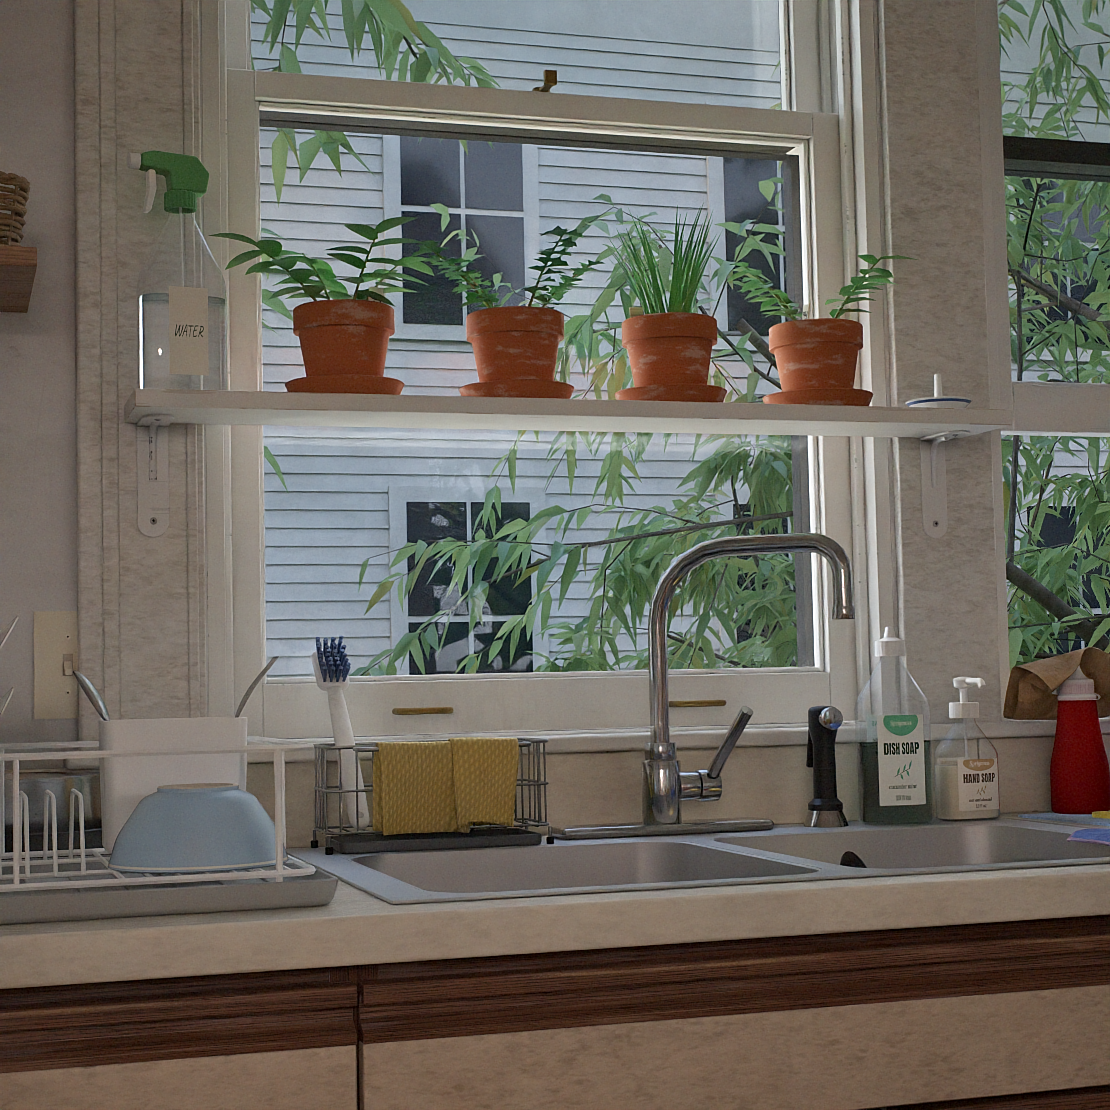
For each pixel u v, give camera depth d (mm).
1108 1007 1690
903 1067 1626
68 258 2100
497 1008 1536
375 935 1478
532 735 2224
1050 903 1657
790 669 2393
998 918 1641
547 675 2297
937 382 2315
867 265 2398
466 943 1499
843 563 2062
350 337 2054
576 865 2033
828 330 2218
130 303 2100
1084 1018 1682
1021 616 4512
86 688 1735
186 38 2133
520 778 2196
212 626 2122
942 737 2339
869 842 2137
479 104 2305
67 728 2067
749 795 2280
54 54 2111
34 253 1855
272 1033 1474
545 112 2330
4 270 1870
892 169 2395
